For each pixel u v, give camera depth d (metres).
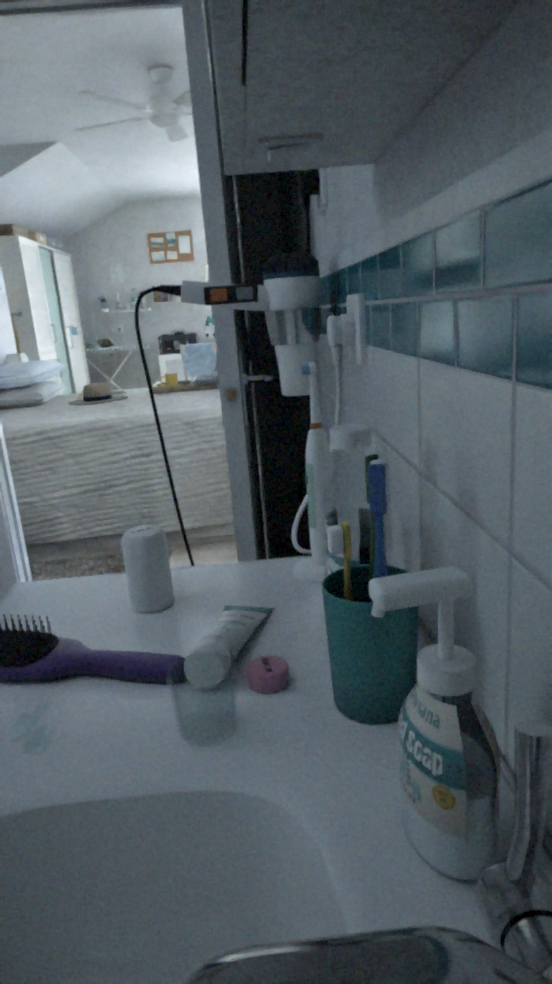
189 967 0.429
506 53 0.350
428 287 0.503
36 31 3.044
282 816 0.411
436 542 0.546
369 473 0.441
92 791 0.435
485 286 0.388
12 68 3.447
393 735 0.465
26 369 4.039
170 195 7.339
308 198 1.048
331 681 0.538
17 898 0.430
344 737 0.467
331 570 0.563
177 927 0.438
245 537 1.344
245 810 0.428
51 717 0.520
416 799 0.348
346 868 0.359
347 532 0.464
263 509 2.279
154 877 0.439
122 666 0.558
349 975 0.192
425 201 0.517
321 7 0.316
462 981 0.191
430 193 0.502
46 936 0.433
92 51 3.316
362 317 0.762
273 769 0.441
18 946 0.428
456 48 0.382
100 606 0.718
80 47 3.257
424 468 0.563
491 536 0.416
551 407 0.318
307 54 0.373
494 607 0.422
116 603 0.722
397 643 0.459
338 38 0.354
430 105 0.483
